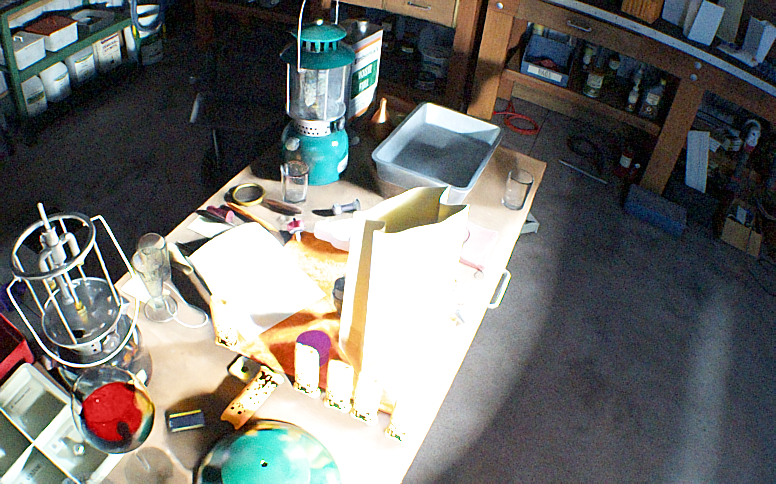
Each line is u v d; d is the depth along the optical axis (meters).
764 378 1.822
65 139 2.689
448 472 1.542
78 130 2.761
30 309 1.840
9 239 2.090
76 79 2.853
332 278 1.001
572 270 2.236
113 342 0.700
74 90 2.873
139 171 2.509
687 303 2.134
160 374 0.819
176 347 0.862
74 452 0.689
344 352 0.878
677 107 2.310
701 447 1.594
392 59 3.264
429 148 1.349
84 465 0.677
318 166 1.172
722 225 2.456
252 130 1.605
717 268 2.328
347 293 0.790
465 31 2.660
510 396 1.759
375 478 0.727
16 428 0.696
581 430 1.663
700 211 2.542
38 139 2.682
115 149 2.636
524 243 2.339
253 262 0.961
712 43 2.191
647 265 2.300
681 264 2.326
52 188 2.371
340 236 1.043
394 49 3.389
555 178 2.739
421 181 1.179
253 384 0.799
